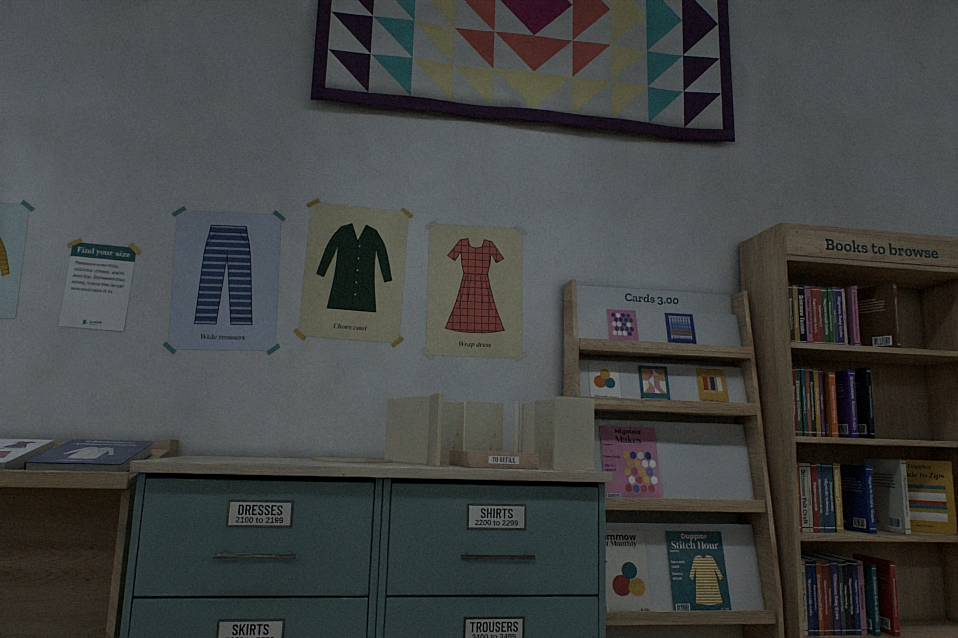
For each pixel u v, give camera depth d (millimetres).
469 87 2803
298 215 2634
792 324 2630
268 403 2504
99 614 2279
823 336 2647
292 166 2662
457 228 2724
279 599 1816
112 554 2314
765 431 2628
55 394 2396
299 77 2725
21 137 2520
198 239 2558
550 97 2827
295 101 2706
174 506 1813
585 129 2885
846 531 2573
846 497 2651
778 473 2532
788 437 2485
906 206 3073
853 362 2878
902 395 2889
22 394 2380
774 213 2962
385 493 1905
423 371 2612
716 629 2600
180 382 2468
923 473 2647
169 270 2525
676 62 2975
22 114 2533
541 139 2846
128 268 2502
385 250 2664
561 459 2060
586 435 2113
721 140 2930
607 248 2813
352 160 2703
